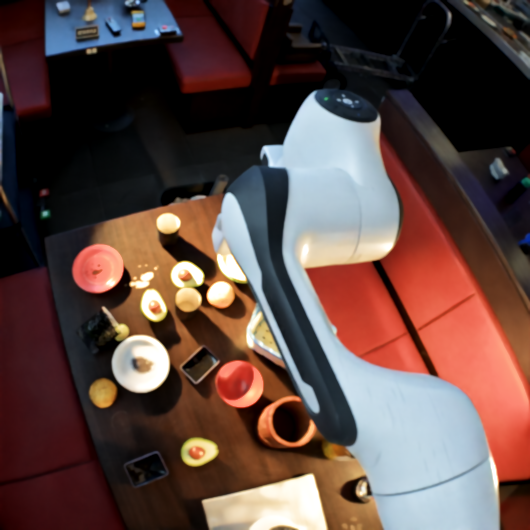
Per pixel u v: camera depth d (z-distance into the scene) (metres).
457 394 0.278
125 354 0.975
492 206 1.146
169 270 1.137
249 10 1.885
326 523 0.896
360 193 0.349
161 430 0.925
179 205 1.249
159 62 2.579
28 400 1.097
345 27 3.706
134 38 1.638
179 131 2.393
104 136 2.243
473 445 0.252
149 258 1.139
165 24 1.748
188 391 0.990
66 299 1.018
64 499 0.982
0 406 1.057
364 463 0.286
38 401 1.106
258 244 0.319
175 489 0.862
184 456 0.877
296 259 0.321
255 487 0.910
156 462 0.839
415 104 1.306
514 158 1.972
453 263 1.224
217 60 2.119
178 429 0.937
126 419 0.916
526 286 1.021
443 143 1.232
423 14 2.840
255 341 0.976
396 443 0.260
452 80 2.860
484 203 1.140
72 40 1.550
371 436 0.267
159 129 2.364
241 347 1.082
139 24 1.675
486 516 0.228
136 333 1.028
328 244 0.346
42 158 1.989
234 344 1.081
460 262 1.206
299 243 0.328
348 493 0.949
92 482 1.037
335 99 0.360
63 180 2.030
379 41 3.445
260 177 0.328
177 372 1.007
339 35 3.564
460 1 2.477
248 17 1.918
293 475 0.945
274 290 0.310
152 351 0.997
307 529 0.864
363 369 0.283
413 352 1.528
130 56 2.669
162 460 0.836
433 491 0.240
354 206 0.344
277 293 0.308
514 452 1.080
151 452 0.892
